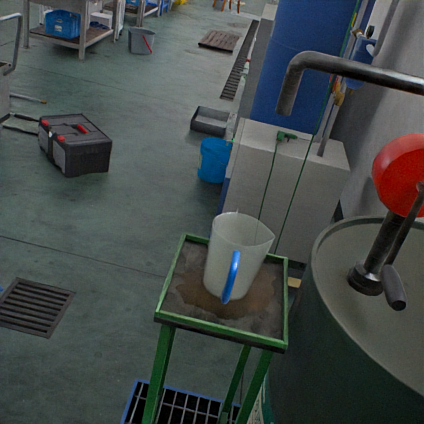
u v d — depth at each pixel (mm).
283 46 2900
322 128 2606
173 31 7670
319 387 813
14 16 2875
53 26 5273
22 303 2094
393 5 1728
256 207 2576
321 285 856
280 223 2605
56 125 3188
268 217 2596
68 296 2204
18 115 3687
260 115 3161
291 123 3054
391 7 1734
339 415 779
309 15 2741
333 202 2499
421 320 826
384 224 813
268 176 2476
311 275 858
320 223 2571
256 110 3199
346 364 751
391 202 763
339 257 947
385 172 740
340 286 864
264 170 2462
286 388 915
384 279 754
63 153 3112
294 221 2587
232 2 11985
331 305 788
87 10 5066
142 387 1615
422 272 960
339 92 2301
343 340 746
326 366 793
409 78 688
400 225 802
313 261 888
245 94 3725
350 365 745
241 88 5667
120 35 6706
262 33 3486
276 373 976
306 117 3028
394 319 814
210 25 8797
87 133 3173
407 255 1006
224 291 812
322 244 976
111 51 5897
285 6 2842
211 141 3504
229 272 793
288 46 2874
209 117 4568
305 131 3082
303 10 2750
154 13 8684
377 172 757
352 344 730
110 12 7947
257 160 2440
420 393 662
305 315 866
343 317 792
